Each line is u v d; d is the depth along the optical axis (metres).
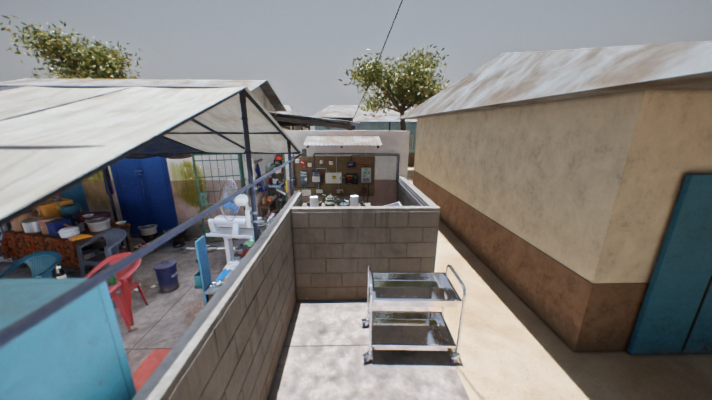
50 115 1.596
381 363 2.987
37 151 1.108
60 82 6.746
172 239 5.811
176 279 4.317
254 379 2.220
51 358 0.873
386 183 6.134
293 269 3.851
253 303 2.199
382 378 2.809
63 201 5.247
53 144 1.188
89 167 0.943
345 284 3.998
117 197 6.054
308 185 6.088
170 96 2.156
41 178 0.905
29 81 6.802
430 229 3.794
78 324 0.962
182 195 6.094
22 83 6.587
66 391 0.920
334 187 6.115
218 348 1.601
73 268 4.582
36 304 0.907
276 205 8.318
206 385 1.469
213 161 5.907
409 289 3.140
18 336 0.786
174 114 1.662
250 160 2.542
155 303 3.993
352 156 5.938
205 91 2.282
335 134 5.815
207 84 6.678
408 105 13.688
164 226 6.277
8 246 4.877
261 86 7.697
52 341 0.877
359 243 3.827
